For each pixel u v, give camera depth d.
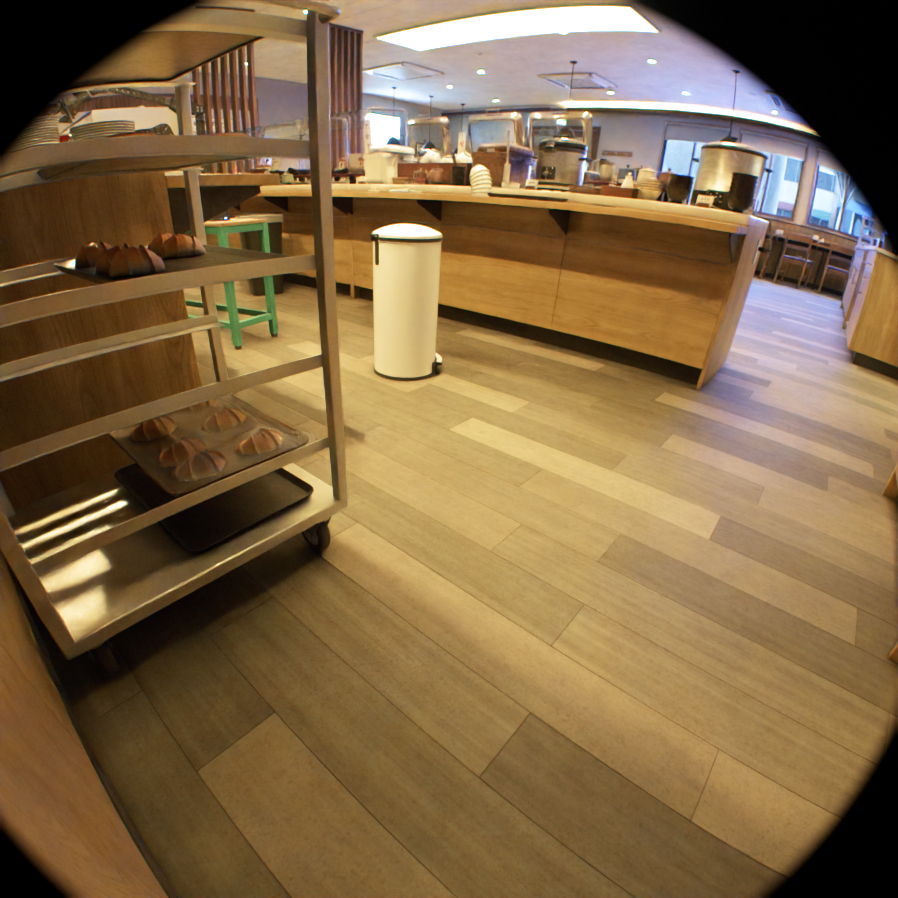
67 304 0.525
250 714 0.768
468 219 2.639
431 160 2.873
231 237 4.348
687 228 1.925
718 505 1.347
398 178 2.877
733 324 2.323
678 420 1.858
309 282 3.920
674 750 0.729
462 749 0.734
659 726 0.767
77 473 1.141
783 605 1.006
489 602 1.003
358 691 0.816
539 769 0.707
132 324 1.105
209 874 0.560
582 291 2.375
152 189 1.005
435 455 1.538
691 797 0.661
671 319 2.136
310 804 0.652
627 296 2.232
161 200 1.031
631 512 1.302
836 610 0.989
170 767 0.680
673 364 2.268
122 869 0.374
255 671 0.839
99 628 0.703
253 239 3.350
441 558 1.116
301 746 0.727
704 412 1.946
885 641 0.901
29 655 0.616
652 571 1.100
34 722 0.416
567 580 1.067
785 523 1.280
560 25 4.062
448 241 2.791
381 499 1.314
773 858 0.564
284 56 5.664
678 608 1.000
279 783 0.675
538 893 0.560
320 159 0.669
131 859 0.442
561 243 2.342
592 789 0.679
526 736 0.754
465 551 1.140
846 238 6.180
